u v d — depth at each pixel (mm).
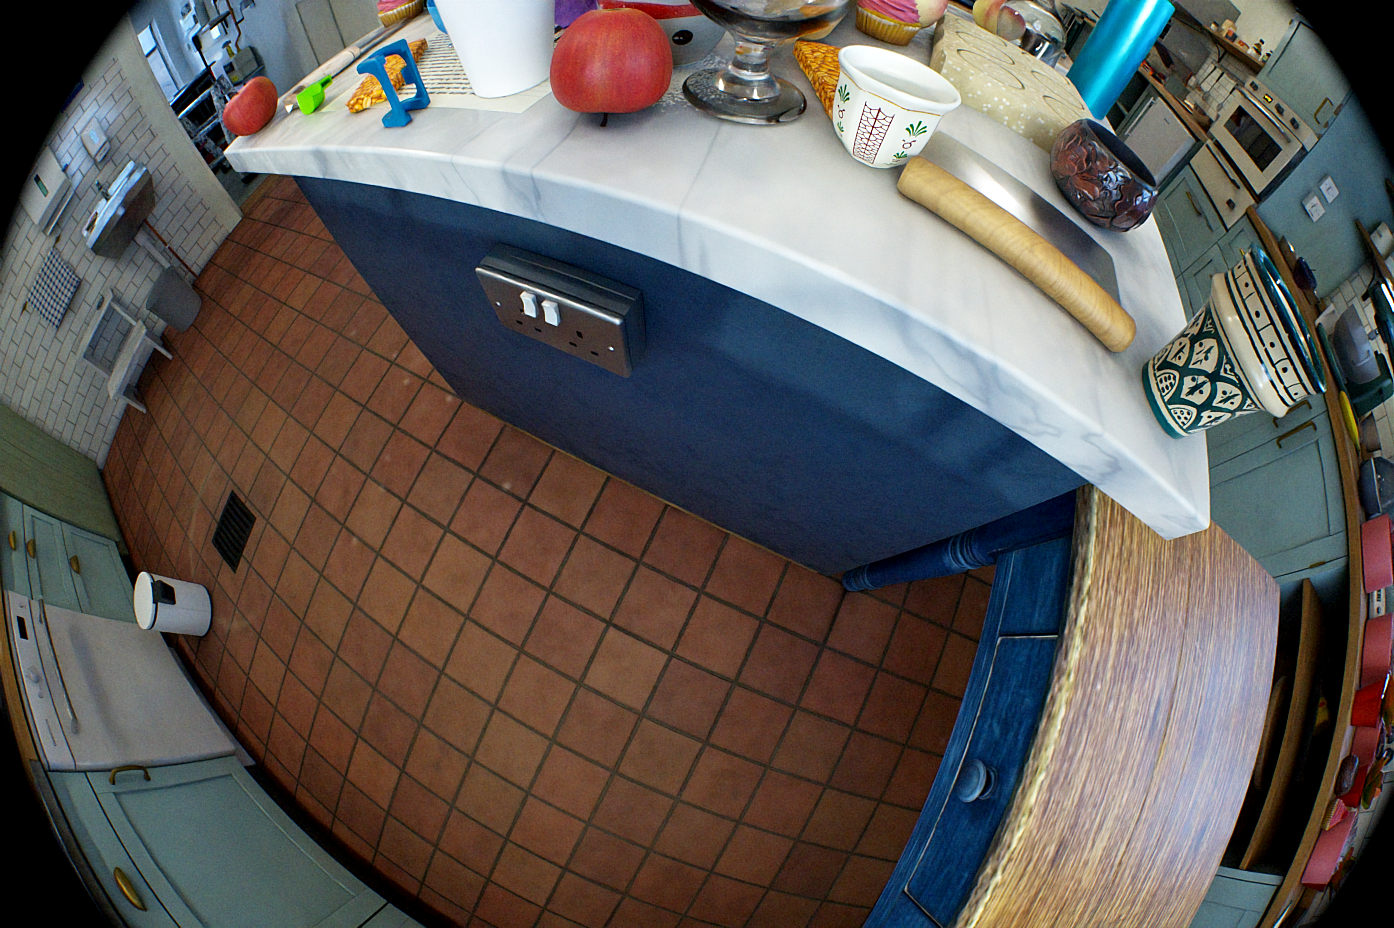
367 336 1134
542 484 1054
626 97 174
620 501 1059
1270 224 571
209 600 830
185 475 932
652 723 922
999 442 297
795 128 212
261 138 213
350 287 1185
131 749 271
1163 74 1293
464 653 924
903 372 287
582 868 797
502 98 210
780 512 673
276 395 1054
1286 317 74
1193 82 1036
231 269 1198
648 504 1062
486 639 940
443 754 845
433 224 346
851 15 307
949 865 298
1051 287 181
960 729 406
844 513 563
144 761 292
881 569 819
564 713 910
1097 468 192
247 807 517
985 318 181
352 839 721
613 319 322
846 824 873
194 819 327
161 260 880
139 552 807
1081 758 250
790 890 812
